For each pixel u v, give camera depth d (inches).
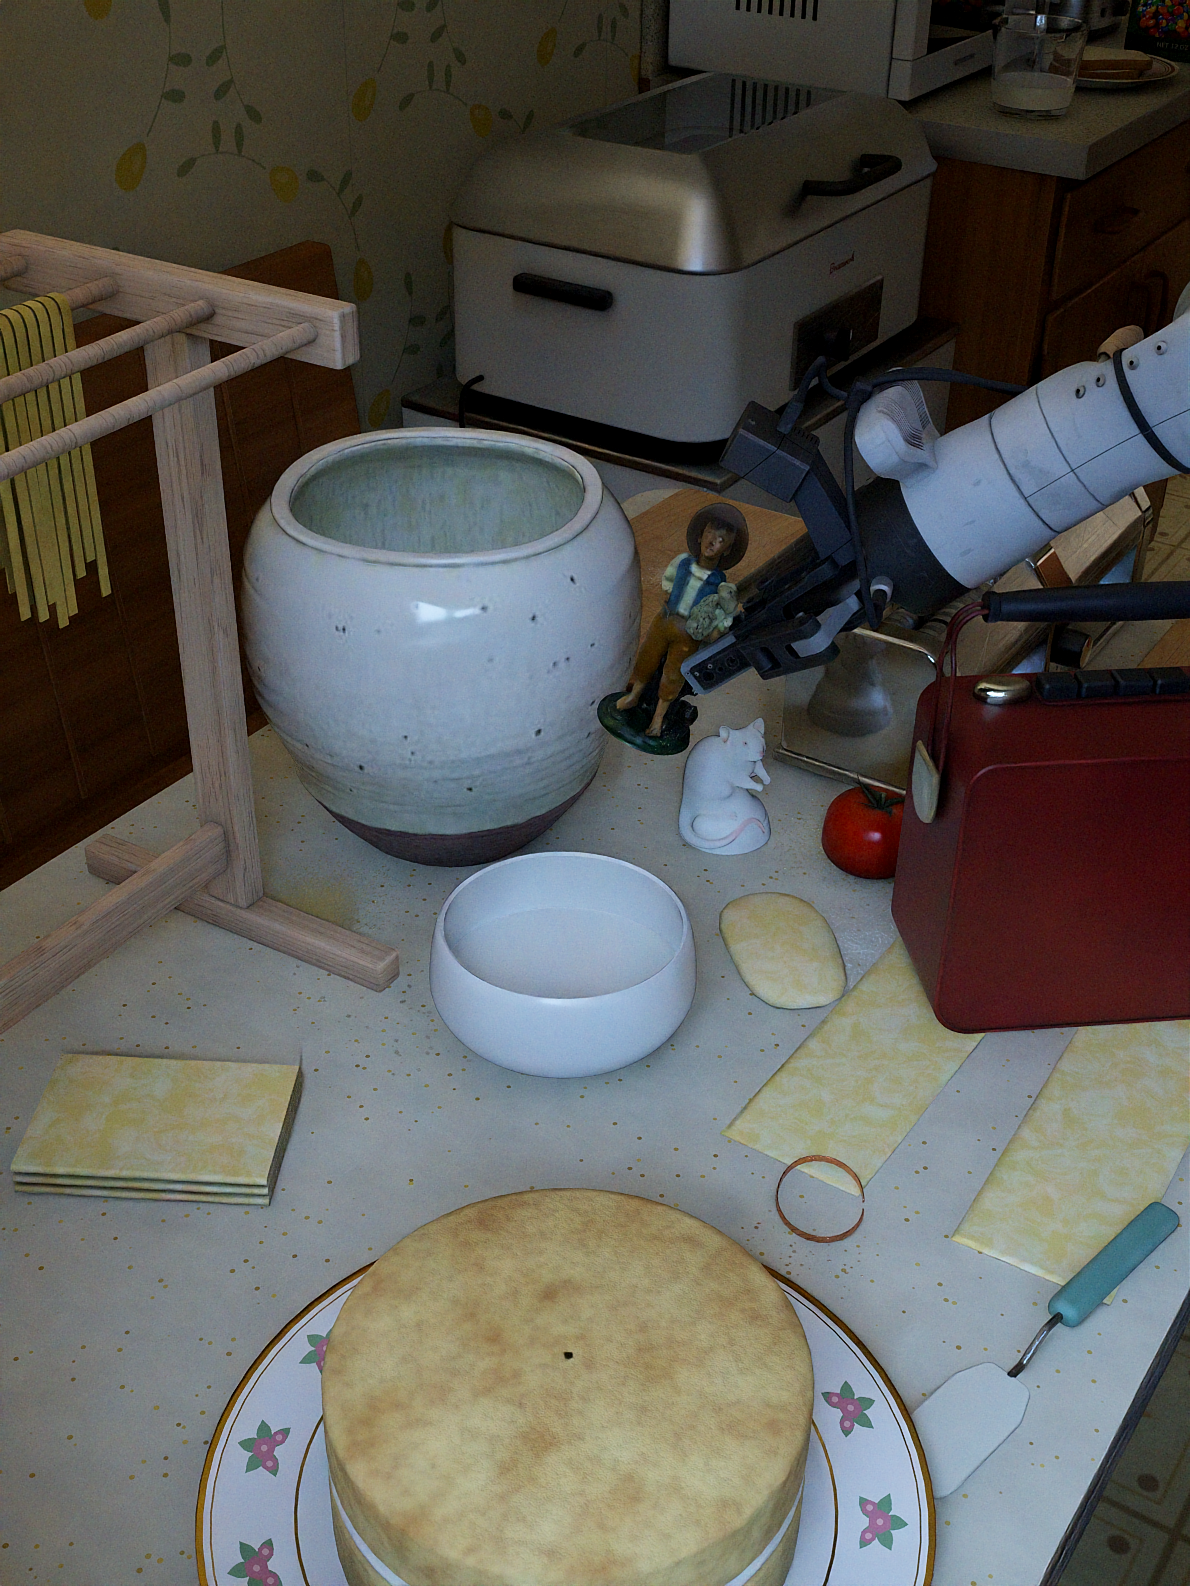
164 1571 31.91
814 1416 33.96
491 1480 28.70
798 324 82.56
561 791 47.16
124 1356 35.74
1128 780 40.62
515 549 43.05
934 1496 33.10
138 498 74.68
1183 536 138.19
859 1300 37.20
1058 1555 32.63
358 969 44.94
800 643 37.45
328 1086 42.23
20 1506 32.94
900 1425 33.62
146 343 36.43
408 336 90.51
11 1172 39.81
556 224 79.13
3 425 37.87
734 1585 29.20
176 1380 35.29
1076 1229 38.85
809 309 83.49
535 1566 27.57
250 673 46.51
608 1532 27.97
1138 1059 43.39
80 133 70.02
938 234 95.06
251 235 79.32
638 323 78.77
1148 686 42.32
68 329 37.80
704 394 79.32
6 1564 31.98
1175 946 43.32
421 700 43.35
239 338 37.73
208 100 74.91
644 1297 31.82
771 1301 31.79
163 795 52.21
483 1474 28.79
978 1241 38.52
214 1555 31.20
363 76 82.14
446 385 87.57
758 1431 29.55
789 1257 38.13
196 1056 43.02
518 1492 28.53
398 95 84.48
